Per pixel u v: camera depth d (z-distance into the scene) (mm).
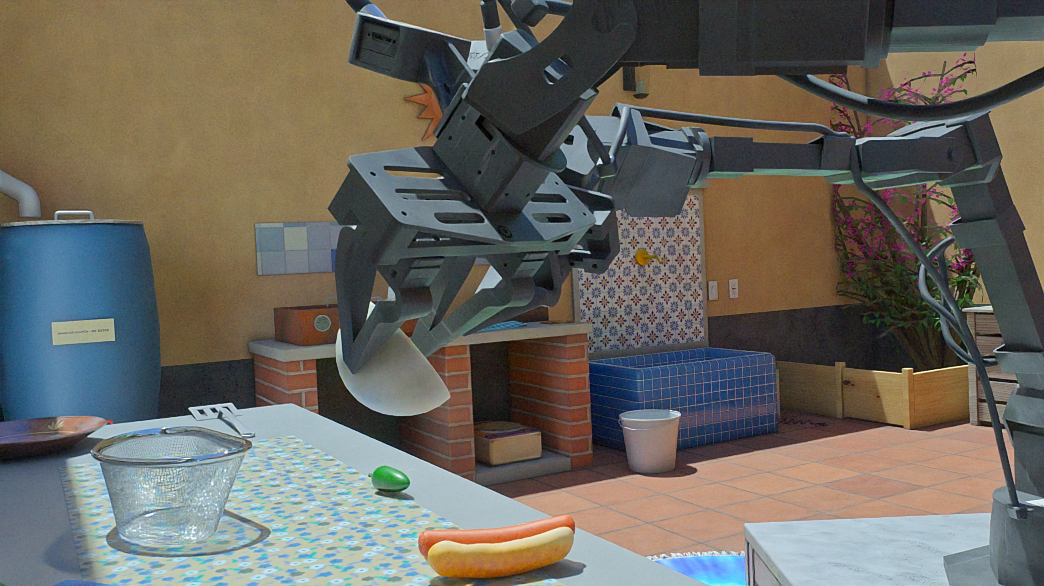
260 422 1501
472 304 474
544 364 4470
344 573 733
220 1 4074
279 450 1252
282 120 4212
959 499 3519
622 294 5140
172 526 895
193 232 4021
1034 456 822
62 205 3766
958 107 344
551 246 467
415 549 786
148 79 3928
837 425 5089
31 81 3709
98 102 3831
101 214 3839
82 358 3224
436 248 395
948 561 870
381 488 979
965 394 5106
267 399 3951
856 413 5195
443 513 900
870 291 5731
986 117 715
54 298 3197
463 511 904
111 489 856
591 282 5036
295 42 4241
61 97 3763
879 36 332
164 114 3960
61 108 3763
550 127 391
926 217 5412
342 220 380
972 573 836
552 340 4389
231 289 4102
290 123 4231
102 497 1028
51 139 3745
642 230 5207
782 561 918
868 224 5733
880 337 5689
